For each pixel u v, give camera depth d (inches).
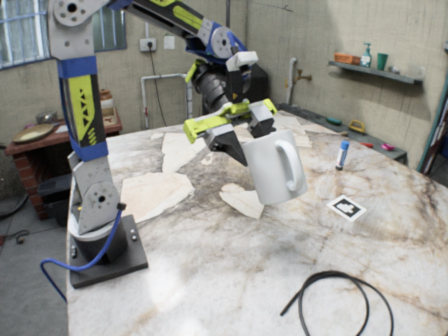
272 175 12.54
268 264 15.25
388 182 24.73
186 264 15.14
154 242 16.76
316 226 18.55
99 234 12.80
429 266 13.63
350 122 61.88
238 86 14.39
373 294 12.44
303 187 12.80
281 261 15.45
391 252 15.42
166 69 85.42
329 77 64.29
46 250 54.24
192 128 13.80
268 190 12.83
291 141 12.76
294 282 13.87
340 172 26.70
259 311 12.14
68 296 11.86
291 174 12.48
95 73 9.94
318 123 62.06
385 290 12.55
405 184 24.32
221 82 15.33
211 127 14.43
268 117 16.00
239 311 12.16
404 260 14.55
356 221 18.91
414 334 9.44
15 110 62.90
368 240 16.79
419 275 13.10
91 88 10.07
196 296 12.99
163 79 86.72
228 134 14.23
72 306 11.32
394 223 18.37
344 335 10.34
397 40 42.67
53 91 67.87
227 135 14.17
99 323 10.71
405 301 11.53
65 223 63.00
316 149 32.49
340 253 15.83
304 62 71.34
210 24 13.40
